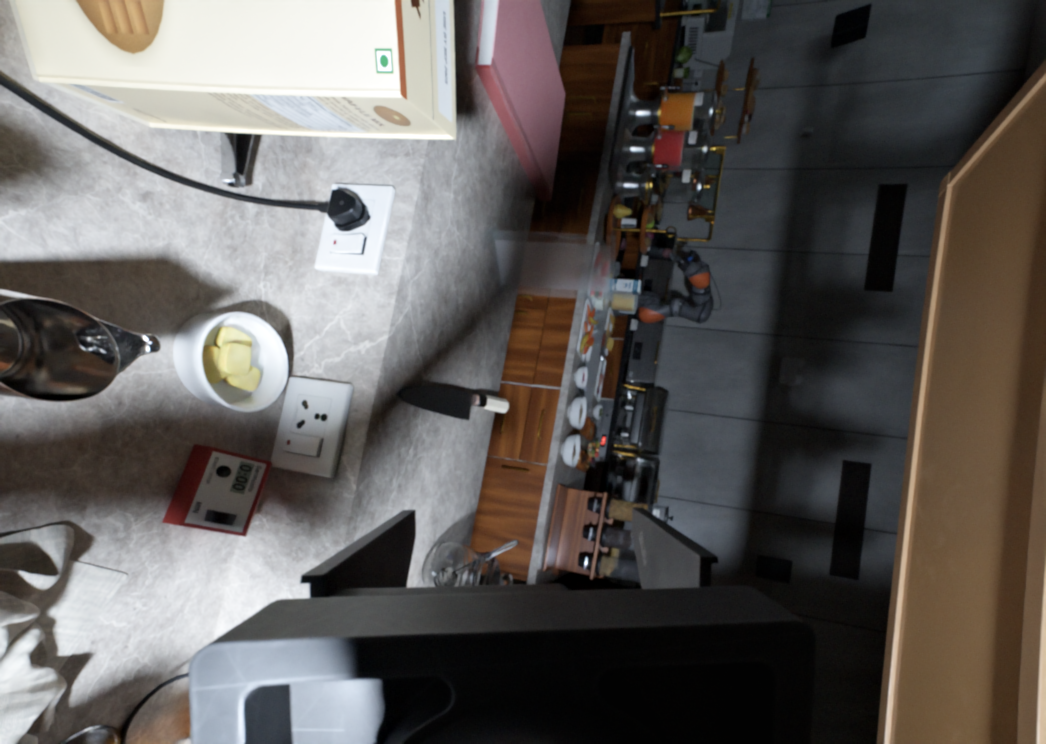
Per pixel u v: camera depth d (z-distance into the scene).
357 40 0.295
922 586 0.658
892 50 4.944
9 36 0.342
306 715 0.085
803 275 4.843
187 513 0.471
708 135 2.587
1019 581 0.493
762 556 4.438
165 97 0.352
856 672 4.334
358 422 0.543
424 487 0.686
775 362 4.794
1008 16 4.773
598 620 0.078
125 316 0.418
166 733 0.513
